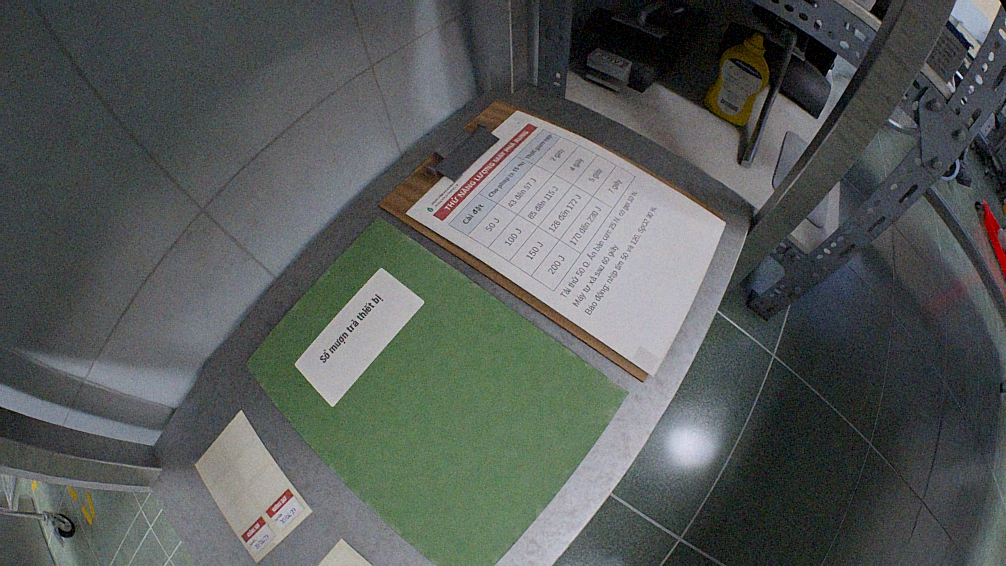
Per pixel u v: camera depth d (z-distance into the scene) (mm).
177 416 315
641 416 289
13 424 110
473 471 269
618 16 553
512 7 344
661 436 545
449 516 255
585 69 610
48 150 124
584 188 383
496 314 321
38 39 65
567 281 342
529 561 248
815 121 548
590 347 318
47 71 89
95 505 506
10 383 136
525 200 380
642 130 531
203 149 264
